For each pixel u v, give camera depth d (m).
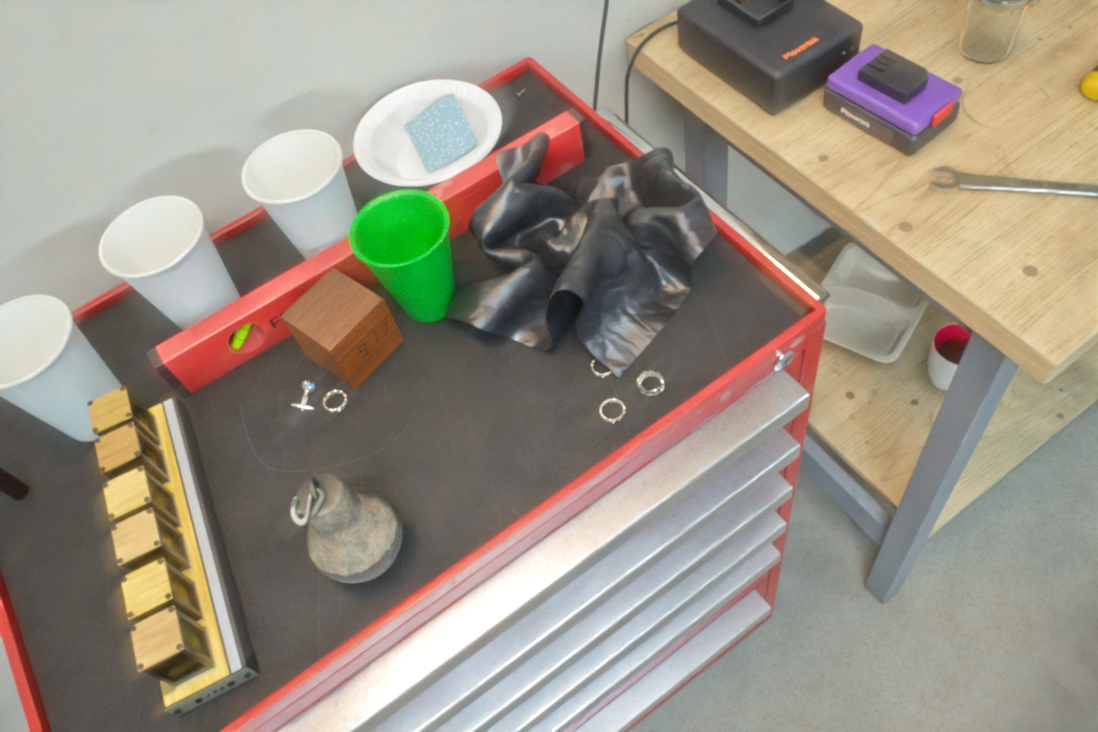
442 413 0.753
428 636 0.681
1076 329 0.789
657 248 0.785
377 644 0.659
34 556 0.726
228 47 0.813
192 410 0.788
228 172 0.897
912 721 1.446
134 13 0.747
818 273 1.664
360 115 0.946
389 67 0.928
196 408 0.789
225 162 0.888
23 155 0.769
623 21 1.081
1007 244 0.850
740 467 0.827
